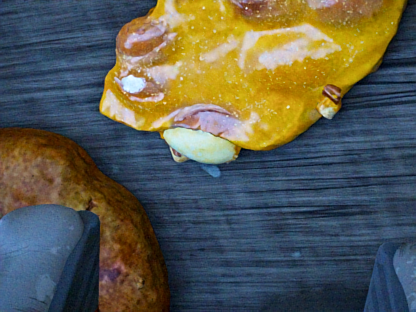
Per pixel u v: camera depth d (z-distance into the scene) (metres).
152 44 0.203
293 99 0.199
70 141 0.229
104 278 0.221
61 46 0.222
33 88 0.230
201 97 0.207
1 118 0.237
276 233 0.222
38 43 0.224
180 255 0.234
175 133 0.211
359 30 0.187
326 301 0.225
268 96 0.201
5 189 0.221
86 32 0.218
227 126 0.207
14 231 0.112
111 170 0.231
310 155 0.211
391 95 0.198
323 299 0.225
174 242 0.233
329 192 0.213
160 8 0.202
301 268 0.224
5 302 0.100
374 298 0.118
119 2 0.212
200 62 0.203
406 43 0.192
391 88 0.198
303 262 0.223
